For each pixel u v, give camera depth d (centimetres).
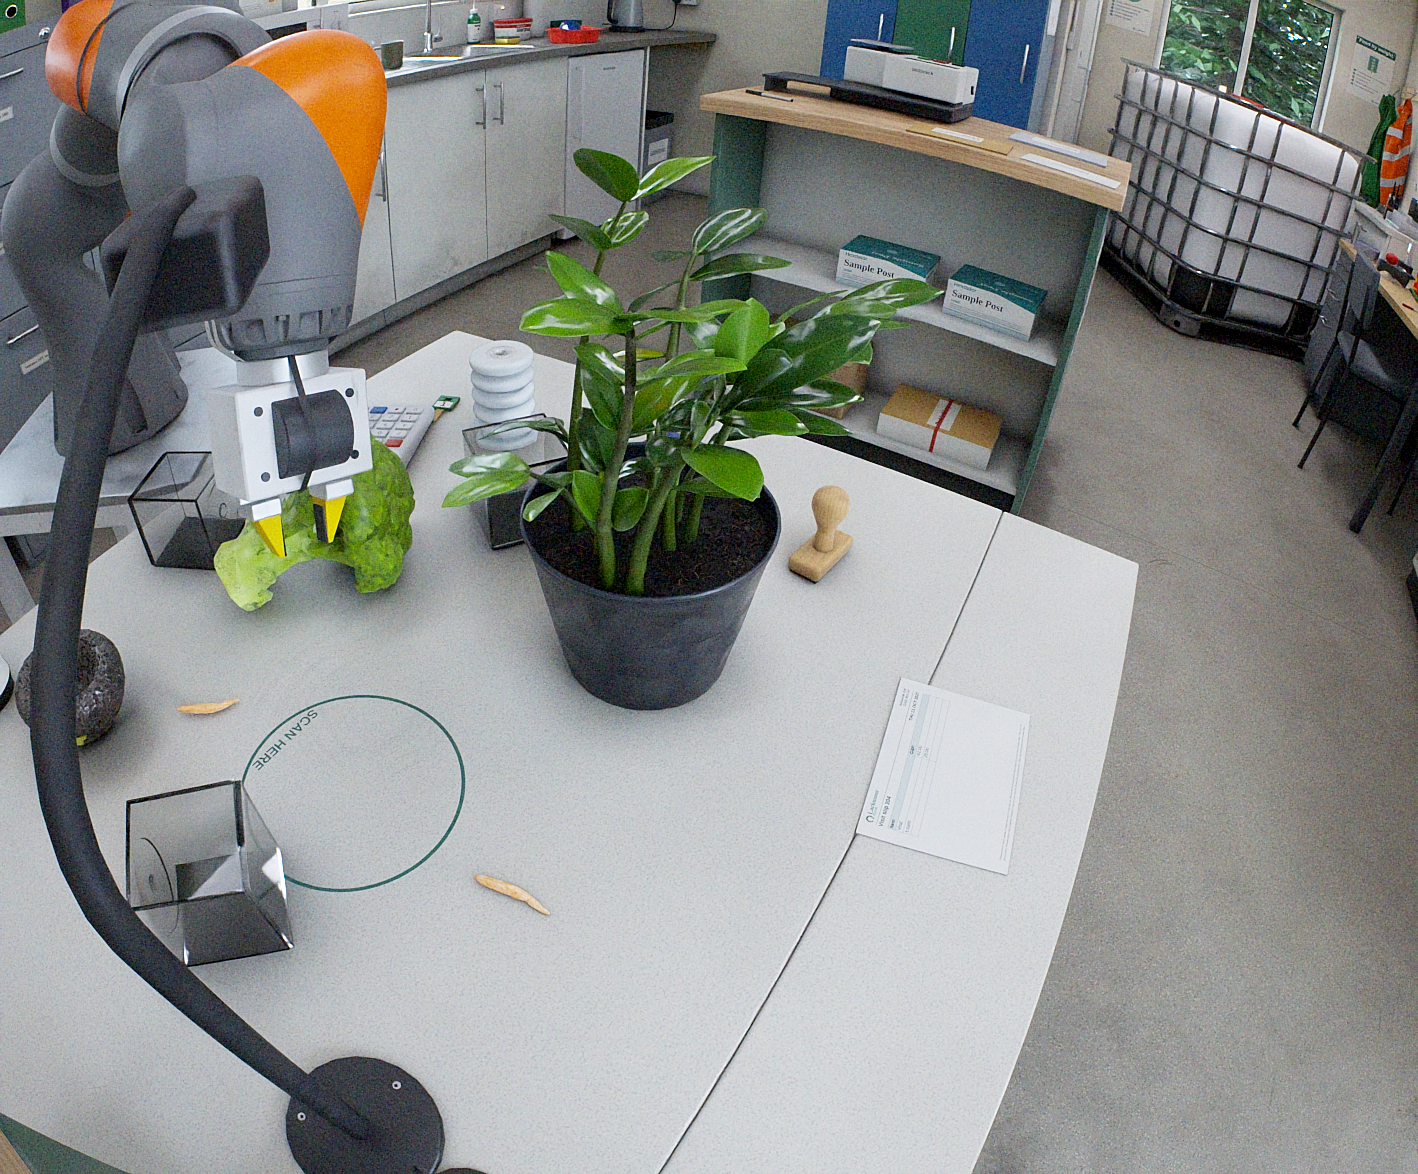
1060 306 195.2
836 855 50.8
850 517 78.3
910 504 80.8
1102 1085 99.6
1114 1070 101.4
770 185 214.4
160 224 23.2
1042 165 156.9
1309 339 344.9
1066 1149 91.8
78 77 45.2
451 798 51.5
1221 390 297.0
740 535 55.9
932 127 171.9
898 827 52.5
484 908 45.8
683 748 56.6
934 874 49.9
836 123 168.8
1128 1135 92.4
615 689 56.9
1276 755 151.8
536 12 309.4
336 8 195.4
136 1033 34.5
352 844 47.8
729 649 58.5
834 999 43.1
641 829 51.3
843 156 200.1
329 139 39.1
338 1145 32.2
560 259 31.3
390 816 49.8
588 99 305.8
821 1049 40.6
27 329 141.8
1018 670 64.5
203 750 51.3
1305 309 328.2
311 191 39.6
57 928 38.0
